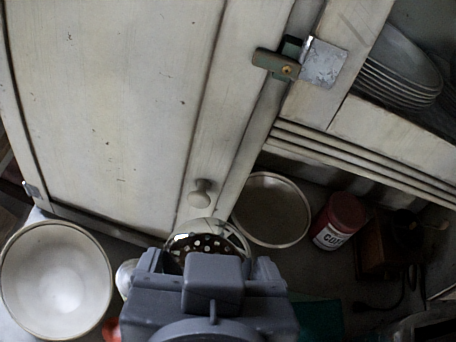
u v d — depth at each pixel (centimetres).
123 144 39.6
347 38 22.8
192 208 46.1
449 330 44.6
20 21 27.1
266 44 25.1
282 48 25.4
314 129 33.9
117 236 59.9
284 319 15.2
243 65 27.2
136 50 28.7
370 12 20.4
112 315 51.8
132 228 57.1
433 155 29.2
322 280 65.5
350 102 27.5
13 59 31.6
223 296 14.9
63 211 57.8
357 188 81.2
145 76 31.0
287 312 15.8
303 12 23.8
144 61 29.6
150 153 39.9
